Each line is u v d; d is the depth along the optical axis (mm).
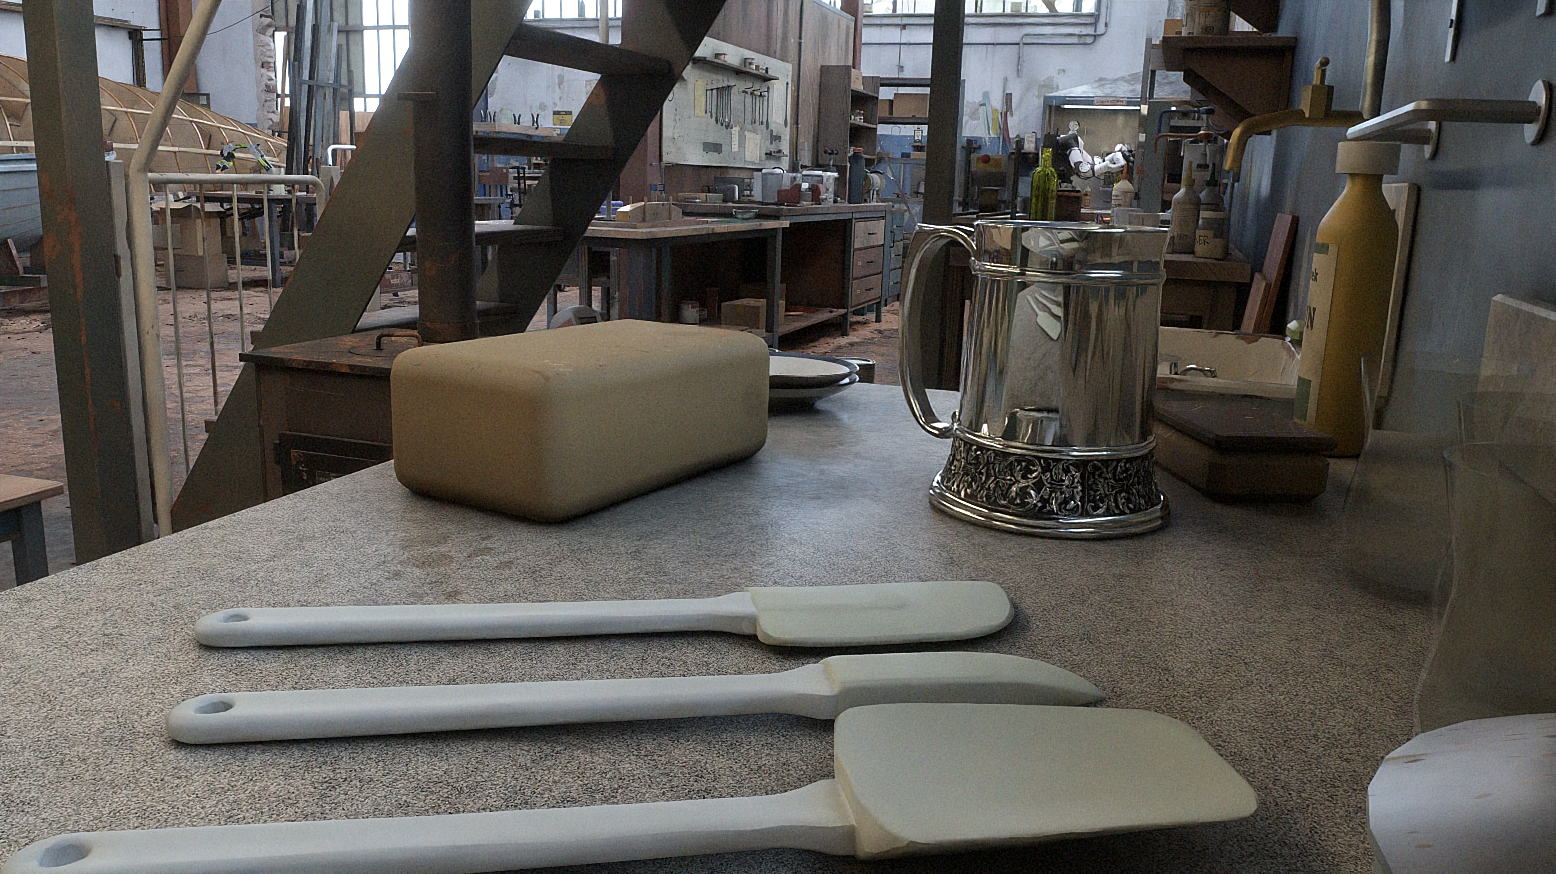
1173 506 535
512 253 3168
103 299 2549
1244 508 535
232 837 233
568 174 3067
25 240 7647
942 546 464
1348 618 399
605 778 277
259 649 342
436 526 467
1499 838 137
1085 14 11400
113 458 2618
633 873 239
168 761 276
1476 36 894
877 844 230
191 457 3988
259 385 1921
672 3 2882
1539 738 156
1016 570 438
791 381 695
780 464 588
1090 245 464
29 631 348
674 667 341
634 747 292
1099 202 11572
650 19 2909
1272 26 3288
